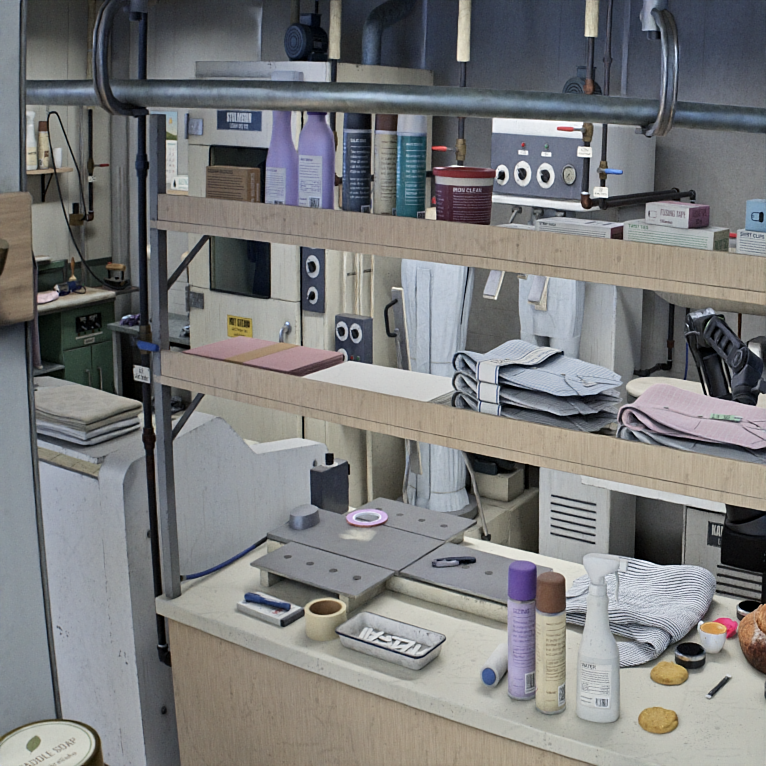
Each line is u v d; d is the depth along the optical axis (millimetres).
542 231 2000
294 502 3074
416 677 2262
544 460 2058
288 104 1378
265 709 2393
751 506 1939
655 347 5323
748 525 2982
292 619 2423
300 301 4647
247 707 2413
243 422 4804
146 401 2406
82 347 5745
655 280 1940
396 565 2663
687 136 5133
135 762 2544
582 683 2166
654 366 5125
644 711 2206
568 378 2149
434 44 5494
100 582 2549
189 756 2510
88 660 2611
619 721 2185
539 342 4547
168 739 2607
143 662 2511
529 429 2060
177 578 2458
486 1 5370
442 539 2856
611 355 4793
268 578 2579
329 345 4652
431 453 4812
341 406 2197
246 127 4587
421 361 4754
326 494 3016
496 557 2778
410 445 4698
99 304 5860
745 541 2971
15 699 750
